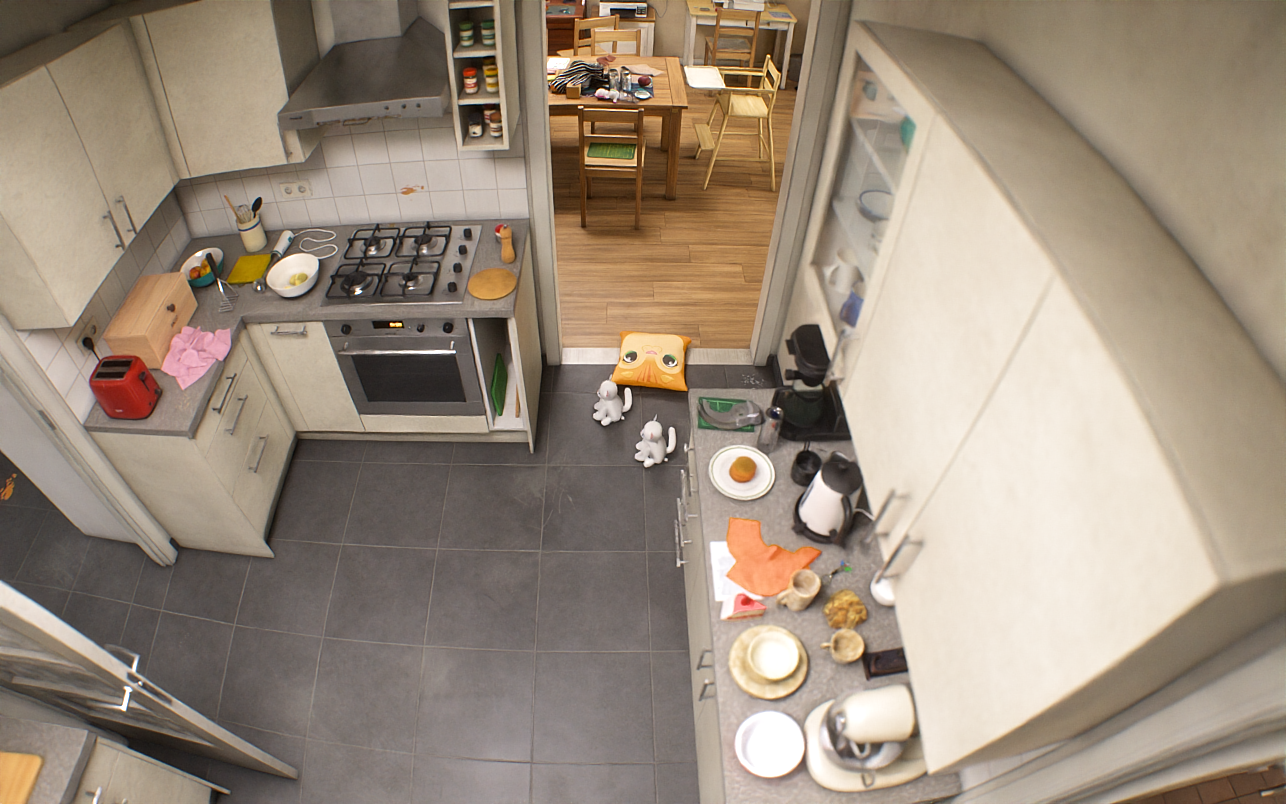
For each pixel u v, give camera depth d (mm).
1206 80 695
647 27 5774
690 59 5947
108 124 1662
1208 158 719
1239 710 618
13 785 1115
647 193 4709
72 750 1207
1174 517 501
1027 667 732
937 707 969
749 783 1396
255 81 1945
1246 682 616
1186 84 737
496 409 3018
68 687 1393
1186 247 793
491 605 2614
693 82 4302
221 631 2382
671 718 2339
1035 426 765
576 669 2455
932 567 1042
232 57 1858
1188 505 489
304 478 2960
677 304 3902
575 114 4150
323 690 2287
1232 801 1922
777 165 5095
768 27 5720
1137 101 859
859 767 1253
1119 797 944
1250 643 629
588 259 4156
